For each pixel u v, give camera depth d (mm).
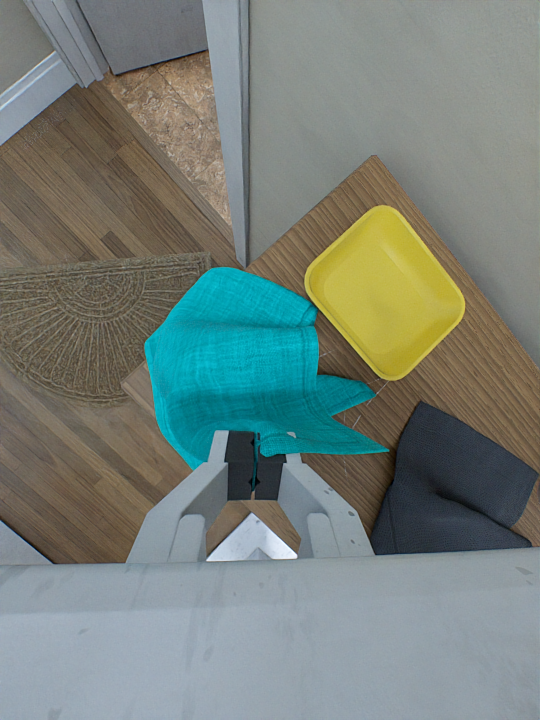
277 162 359
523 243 194
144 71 891
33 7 653
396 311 220
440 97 169
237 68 265
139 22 763
